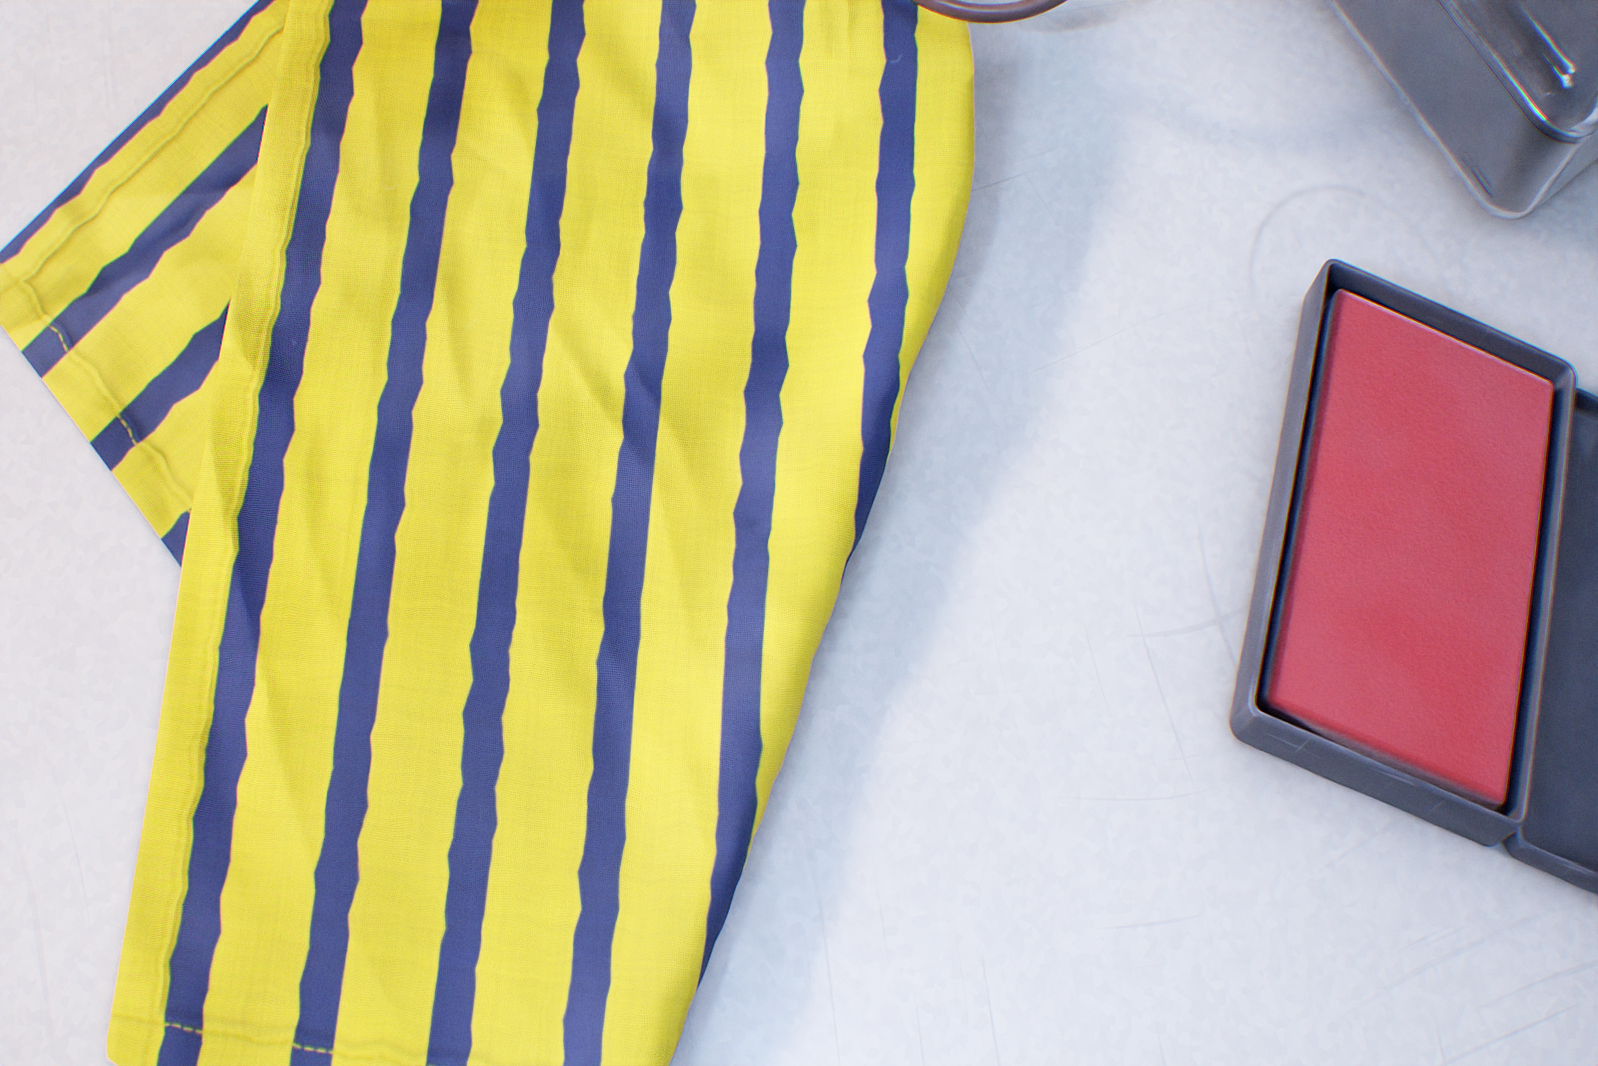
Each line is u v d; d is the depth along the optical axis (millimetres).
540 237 444
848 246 440
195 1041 382
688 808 394
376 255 442
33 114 458
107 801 400
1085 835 401
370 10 466
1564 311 447
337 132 454
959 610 417
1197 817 402
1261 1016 388
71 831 398
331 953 389
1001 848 400
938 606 418
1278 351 441
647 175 450
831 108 445
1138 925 394
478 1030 383
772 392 431
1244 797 404
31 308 439
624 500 422
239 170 451
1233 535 424
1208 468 430
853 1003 388
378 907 392
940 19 448
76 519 422
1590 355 443
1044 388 436
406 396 430
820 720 409
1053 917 395
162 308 439
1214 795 404
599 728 404
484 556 417
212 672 408
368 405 429
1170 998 389
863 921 394
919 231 434
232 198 448
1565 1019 388
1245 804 403
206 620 411
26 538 420
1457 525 411
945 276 432
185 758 402
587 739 403
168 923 390
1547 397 422
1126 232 451
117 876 395
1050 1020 387
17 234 447
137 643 412
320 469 424
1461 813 390
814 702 410
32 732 405
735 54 454
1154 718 410
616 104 457
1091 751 407
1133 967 391
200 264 442
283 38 463
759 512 418
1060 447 431
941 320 442
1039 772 405
